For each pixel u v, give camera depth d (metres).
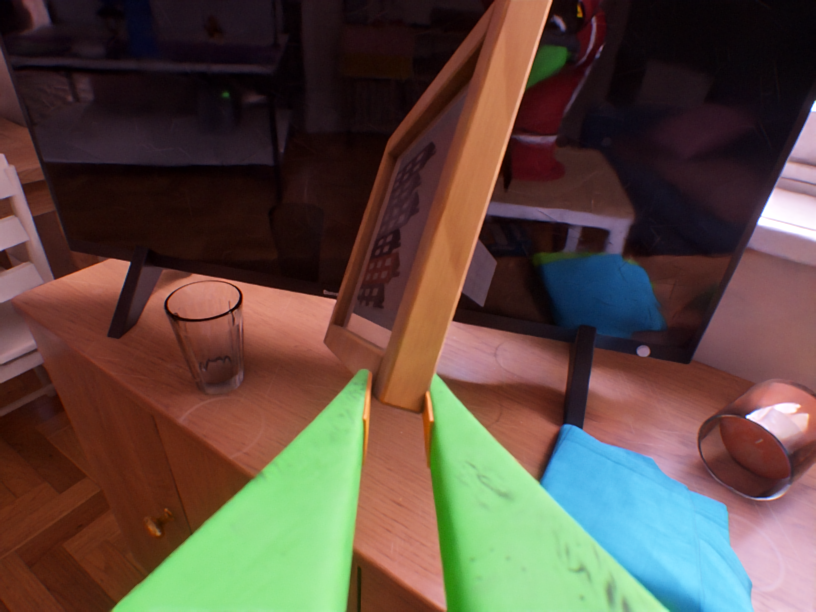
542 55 0.394
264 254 0.556
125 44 0.461
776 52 0.359
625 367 0.589
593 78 0.394
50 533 1.192
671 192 0.428
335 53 0.426
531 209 0.463
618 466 0.438
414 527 0.403
